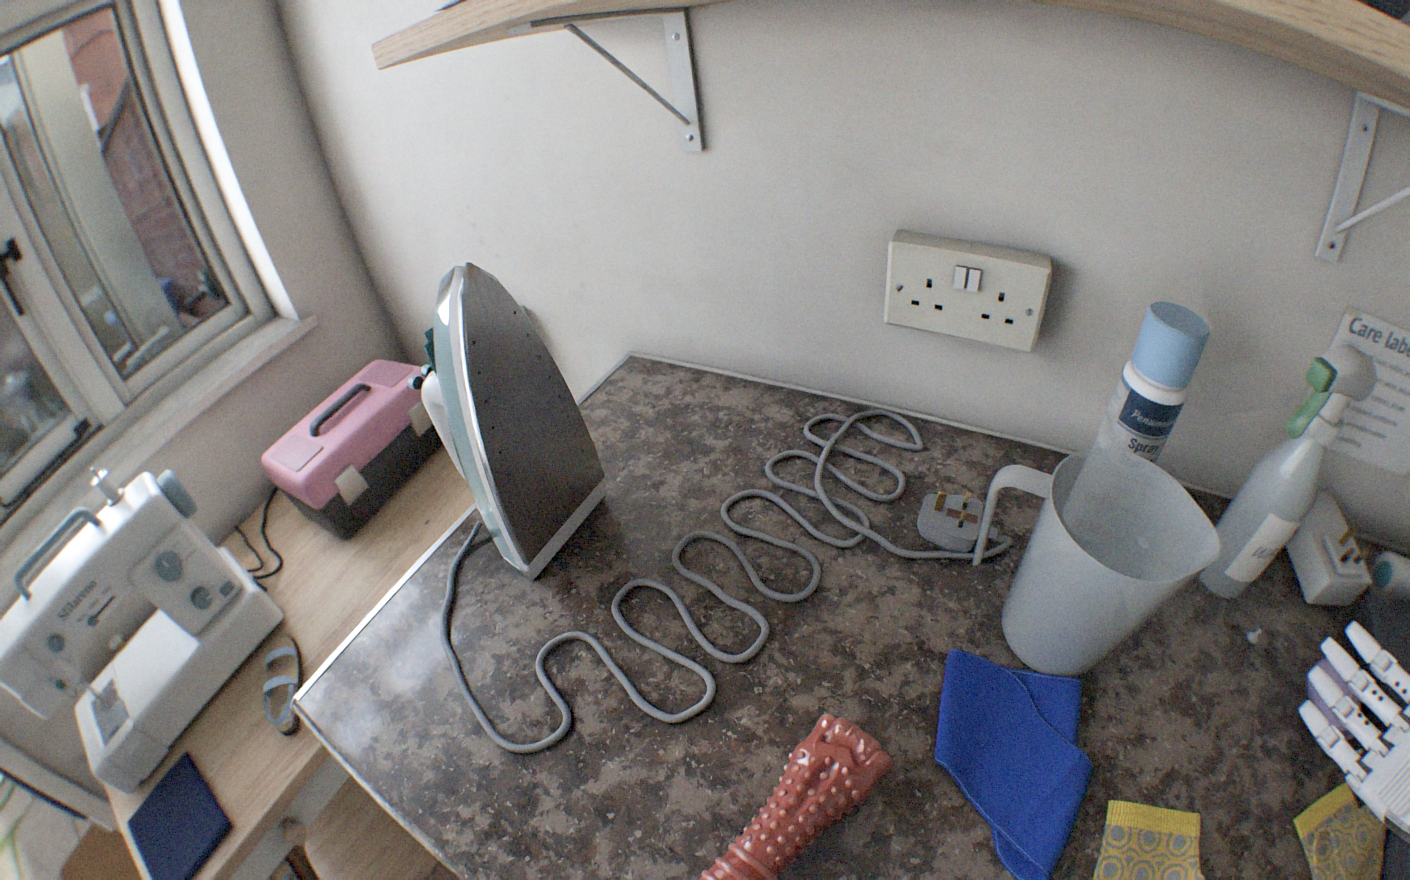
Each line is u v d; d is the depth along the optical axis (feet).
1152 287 1.222
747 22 1.342
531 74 1.778
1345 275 0.810
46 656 1.133
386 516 2.632
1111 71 0.949
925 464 1.752
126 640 2.098
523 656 1.398
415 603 1.564
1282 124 0.739
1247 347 1.123
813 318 1.924
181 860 1.189
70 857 2.415
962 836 0.902
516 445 1.355
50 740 1.547
